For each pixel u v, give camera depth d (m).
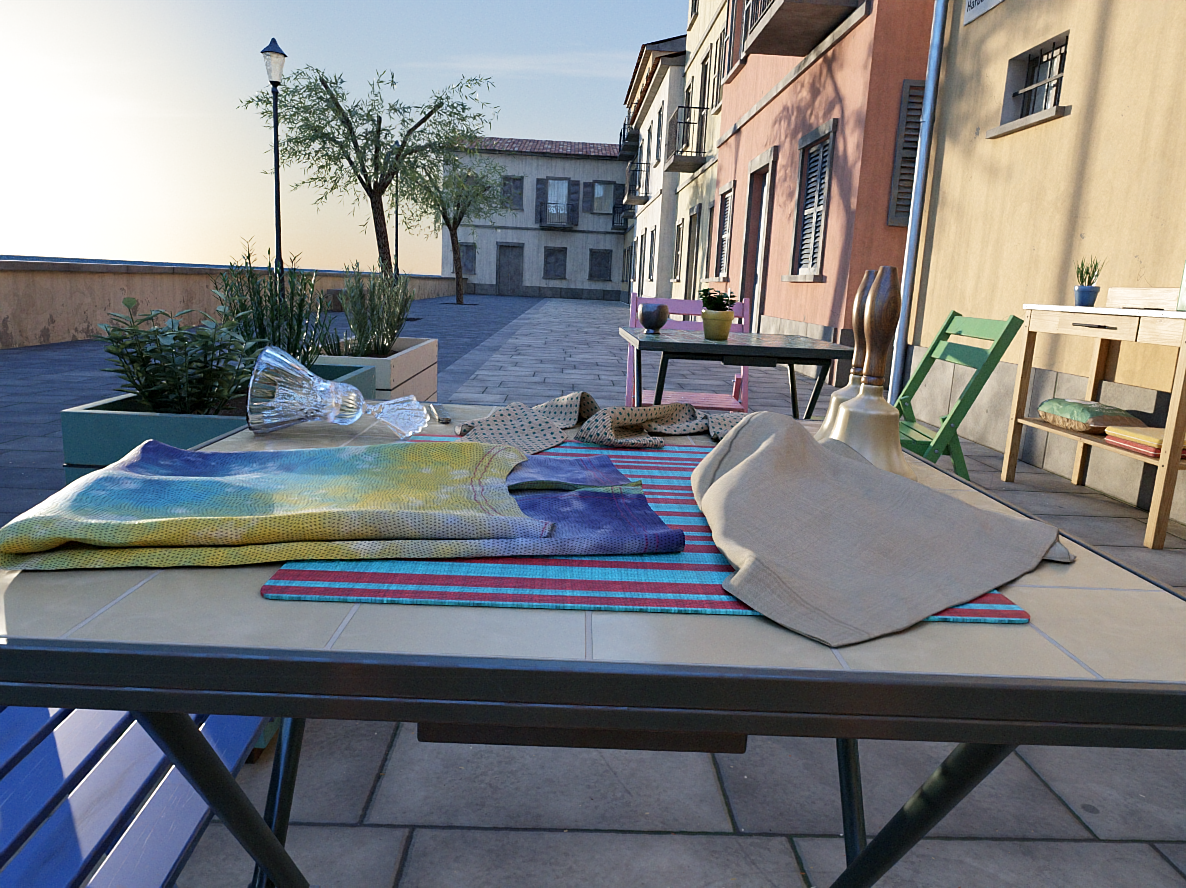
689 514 0.484
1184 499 3.232
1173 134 3.410
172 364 1.272
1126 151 3.699
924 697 0.290
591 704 0.289
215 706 0.287
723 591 0.363
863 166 7.140
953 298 5.314
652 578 0.375
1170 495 2.852
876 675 0.293
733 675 0.288
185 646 0.288
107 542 0.357
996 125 4.857
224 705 0.287
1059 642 0.330
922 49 6.965
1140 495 3.480
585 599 0.346
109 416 1.230
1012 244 4.629
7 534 0.349
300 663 0.284
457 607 0.336
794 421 0.519
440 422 0.749
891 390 5.988
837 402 0.680
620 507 0.473
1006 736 0.293
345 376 1.793
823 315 7.999
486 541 0.389
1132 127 3.665
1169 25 3.456
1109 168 3.813
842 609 0.344
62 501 0.384
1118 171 3.749
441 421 0.748
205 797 0.471
